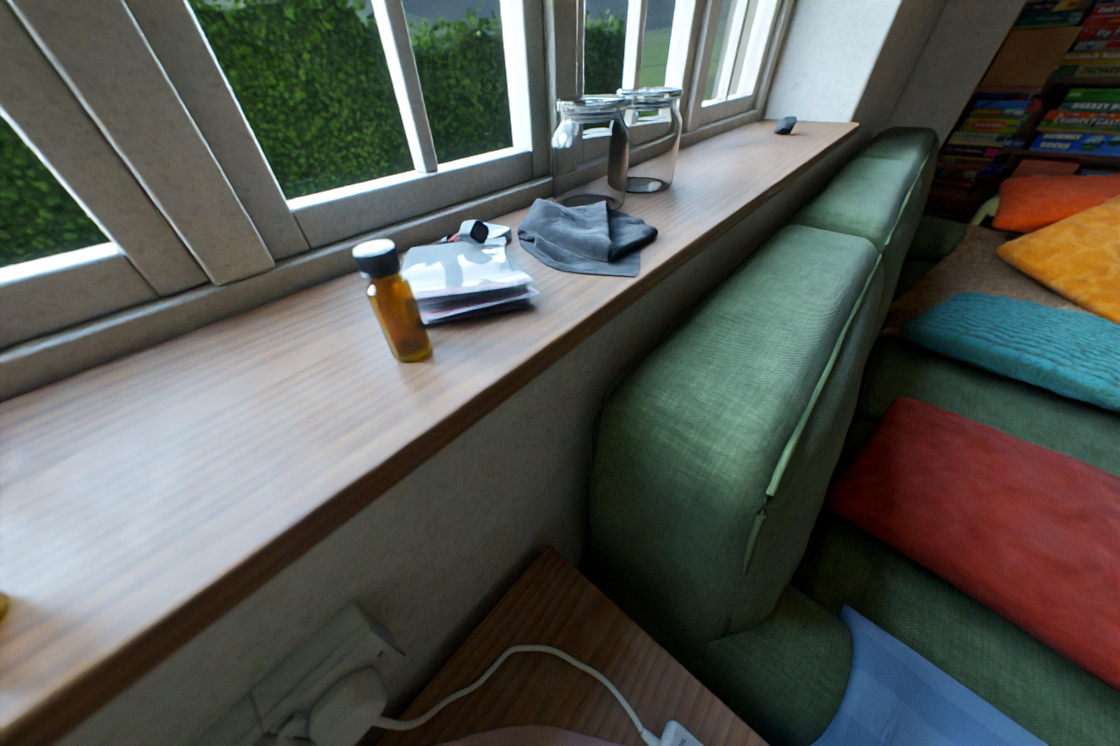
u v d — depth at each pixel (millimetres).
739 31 919
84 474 217
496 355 289
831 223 737
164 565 175
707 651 495
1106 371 764
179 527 189
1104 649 462
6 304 268
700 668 535
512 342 301
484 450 334
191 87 290
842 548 657
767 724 479
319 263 396
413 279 350
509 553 482
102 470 219
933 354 1036
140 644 154
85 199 274
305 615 252
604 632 440
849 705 403
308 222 388
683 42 765
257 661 237
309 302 368
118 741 190
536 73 519
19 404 267
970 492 606
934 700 415
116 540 185
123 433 241
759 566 371
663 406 365
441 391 260
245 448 227
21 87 237
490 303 324
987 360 888
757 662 455
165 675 194
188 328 337
